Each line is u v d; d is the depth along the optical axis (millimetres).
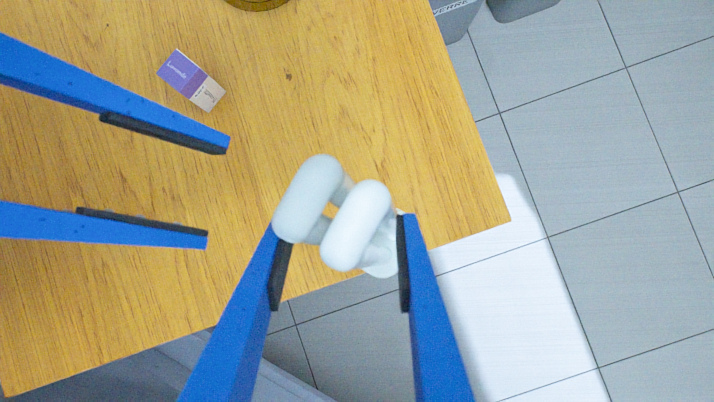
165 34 529
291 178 509
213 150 136
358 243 109
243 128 516
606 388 1175
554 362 1186
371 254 135
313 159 114
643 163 1205
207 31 526
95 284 515
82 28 536
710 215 1186
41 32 539
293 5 522
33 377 512
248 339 98
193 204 514
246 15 525
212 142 135
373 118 508
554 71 1236
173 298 508
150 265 512
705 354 1164
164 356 1016
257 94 518
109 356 508
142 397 924
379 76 510
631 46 1227
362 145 506
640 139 1209
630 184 1203
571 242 1203
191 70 446
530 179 1220
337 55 515
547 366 1186
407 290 113
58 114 531
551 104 1230
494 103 1240
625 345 1177
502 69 1245
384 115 507
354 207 109
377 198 109
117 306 512
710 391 1157
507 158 1228
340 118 510
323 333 1228
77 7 539
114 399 927
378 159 504
